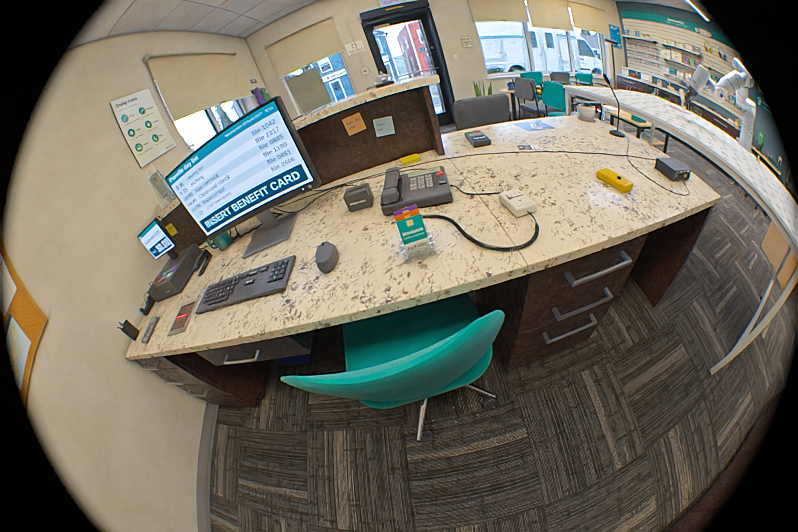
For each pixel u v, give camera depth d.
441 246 0.530
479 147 0.871
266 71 2.518
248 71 2.207
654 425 0.496
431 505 0.643
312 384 0.288
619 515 0.306
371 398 0.363
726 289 0.574
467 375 0.590
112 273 0.667
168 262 0.925
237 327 0.536
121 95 0.530
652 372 0.653
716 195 0.322
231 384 0.968
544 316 0.624
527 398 0.846
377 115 0.840
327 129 0.853
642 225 0.390
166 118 1.043
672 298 0.804
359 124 0.856
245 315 0.559
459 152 0.877
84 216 0.466
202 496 0.651
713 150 0.297
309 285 0.565
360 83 2.950
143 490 0.321
